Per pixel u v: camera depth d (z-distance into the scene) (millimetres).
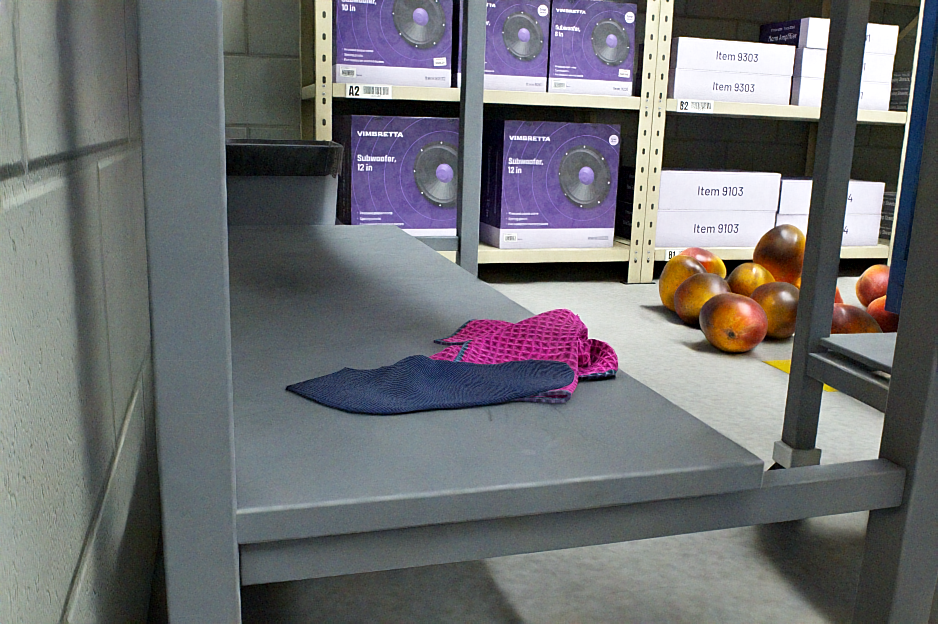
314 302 983
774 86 2416
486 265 2620
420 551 504
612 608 771
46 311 370
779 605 782
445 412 626
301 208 1718
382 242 1483
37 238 356
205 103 407
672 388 1438
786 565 856
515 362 711
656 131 2307
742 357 1651
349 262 1265
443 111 2613
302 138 2486
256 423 590
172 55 398
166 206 413
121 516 591
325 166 1698
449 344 806
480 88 1686
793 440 929
